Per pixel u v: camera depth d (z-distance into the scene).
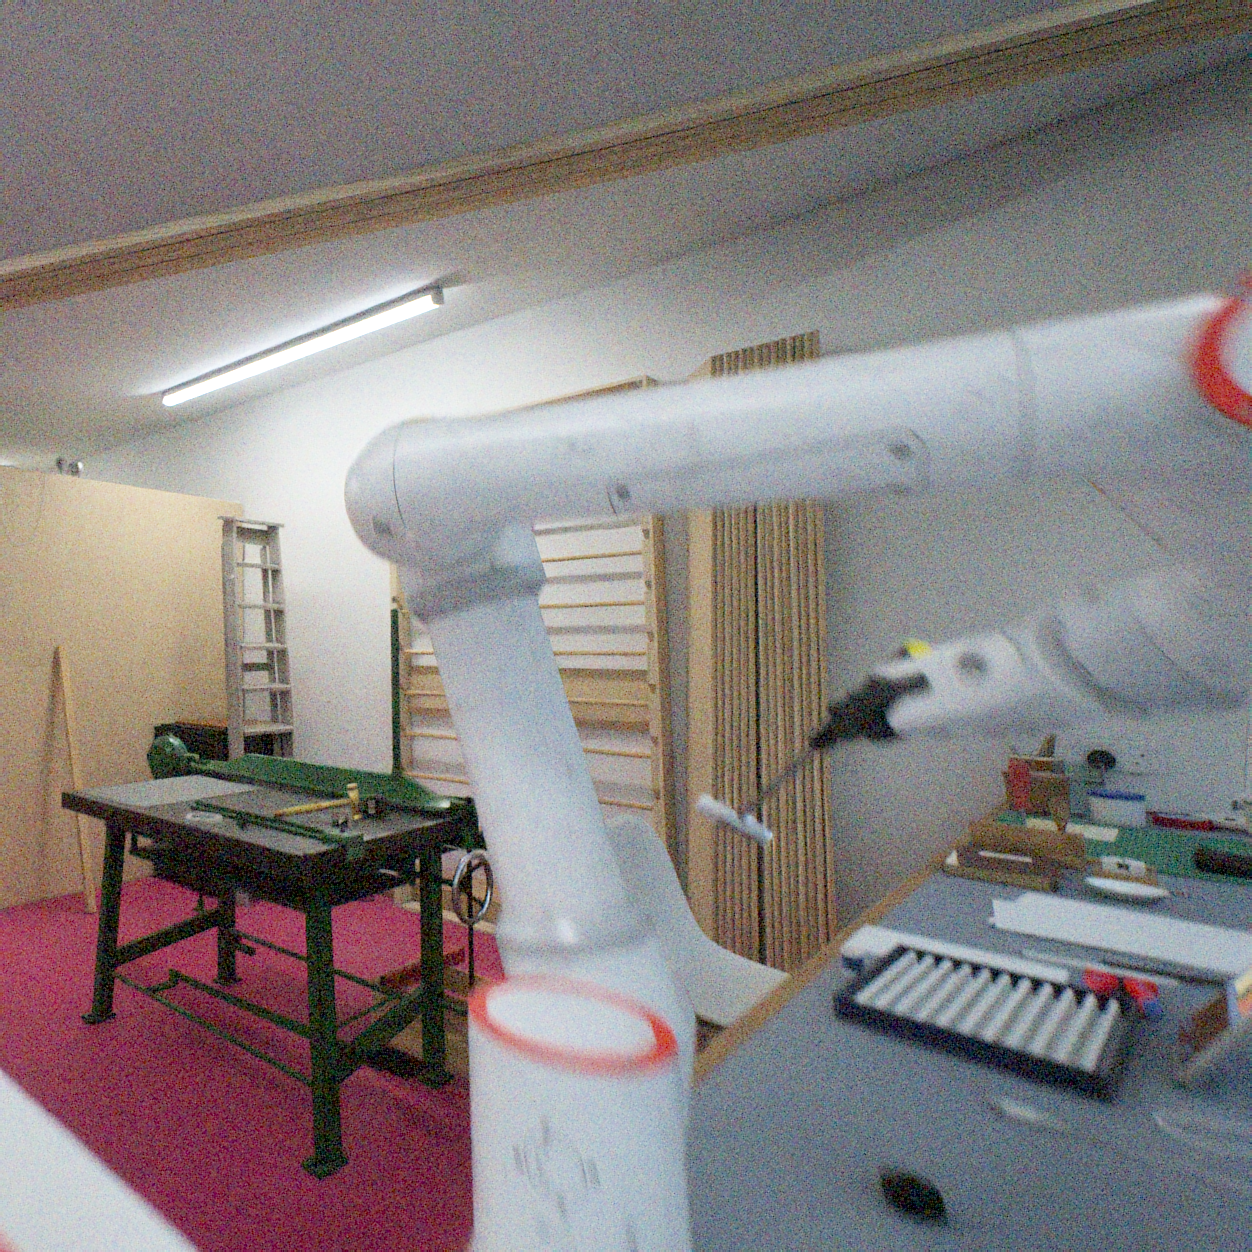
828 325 2.916
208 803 2.553
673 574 3.270
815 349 2.773
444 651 0.658
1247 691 0.435
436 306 3.290
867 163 2.593
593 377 3.561
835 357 2.896
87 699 4.455
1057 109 2.419
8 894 4.089
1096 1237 0.640
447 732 4.047
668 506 0.474
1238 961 1.198
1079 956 1.214
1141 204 2.389
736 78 1.994
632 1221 0.433
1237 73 2.272
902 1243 0.626
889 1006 0.999
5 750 4.127
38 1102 2.319
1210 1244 0.631
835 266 2.911
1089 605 0.481
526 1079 0.457
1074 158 2.493
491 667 0.627
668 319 3.331
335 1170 2.015
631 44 1.857
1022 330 0.389
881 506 2.777
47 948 3.522
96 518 4.562
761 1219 0.645
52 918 3.918
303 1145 2.120
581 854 0.591
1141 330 0.359
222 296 2.997
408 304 3.335
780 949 2.742
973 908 1.422
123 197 2.211
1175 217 2.340
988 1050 0.890
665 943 2.174
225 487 5.452
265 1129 2.190
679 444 0.449
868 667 2.782
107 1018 2.843
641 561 3.369
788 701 2.764
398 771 2.593
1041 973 1.146
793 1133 0.757
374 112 1.985
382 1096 2.352
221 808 2.503
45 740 4.276
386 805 2.440
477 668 0.633
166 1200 1.909
